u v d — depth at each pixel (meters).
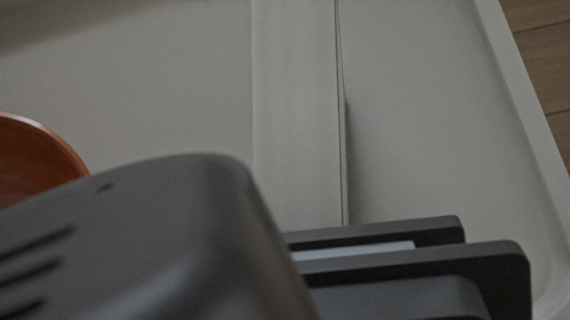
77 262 0.059
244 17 0.459
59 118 0.455
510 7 1.243
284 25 0.245
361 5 0.454
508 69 0.421
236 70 0.452
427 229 0.191
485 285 0.177
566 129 1.196
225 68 0.453
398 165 0.434
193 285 0.050
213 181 0.068
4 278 0.062
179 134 0.447
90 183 0.113
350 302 0.170
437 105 0.439
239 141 0.444
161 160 0.111
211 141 0.445
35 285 0.057
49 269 0.062
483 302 0.170
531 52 1.225
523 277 0.176
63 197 0.112
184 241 0.055
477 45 0.443
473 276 0.176
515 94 0.418
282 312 0.058
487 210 0.425
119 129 0.451
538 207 0.422
